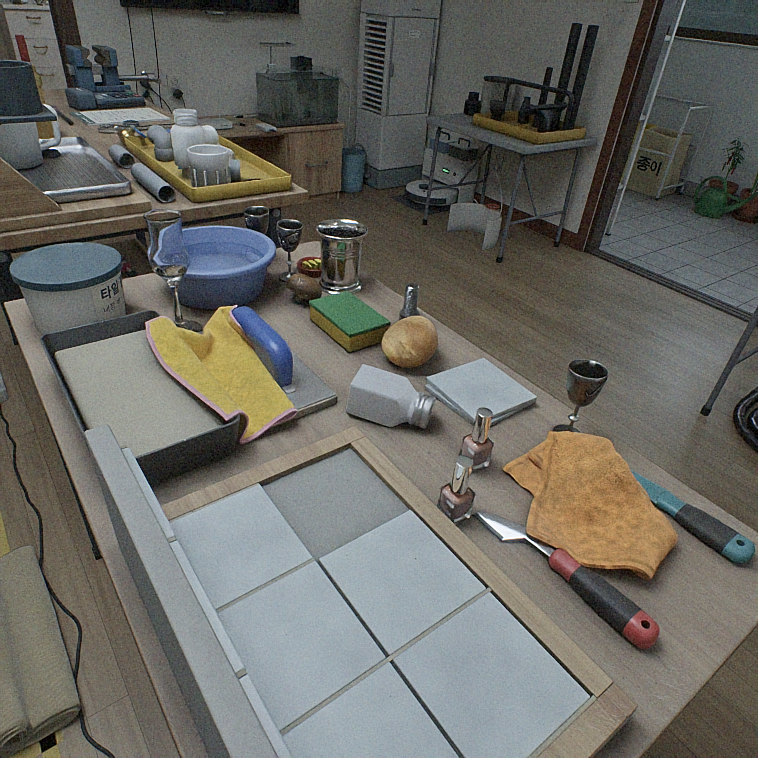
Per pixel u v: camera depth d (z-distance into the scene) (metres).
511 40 3.068
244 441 0.613
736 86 3.703
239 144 3.364
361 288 0.944
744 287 2.849
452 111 3.562
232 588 0.443
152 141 1.177
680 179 4.159
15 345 1.994
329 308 0.812
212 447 0.570
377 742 0.361
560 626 0.463
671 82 4.013
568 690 0.396
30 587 1.182
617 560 0.498
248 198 1.036
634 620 0.446
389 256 2.864
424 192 3.462
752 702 1.140
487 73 3.260
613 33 2.621
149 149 1.249
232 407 0.582
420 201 3.477
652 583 0.503
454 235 3.168
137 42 2.828
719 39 3.773
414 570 0.468
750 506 1.591
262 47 3.192
